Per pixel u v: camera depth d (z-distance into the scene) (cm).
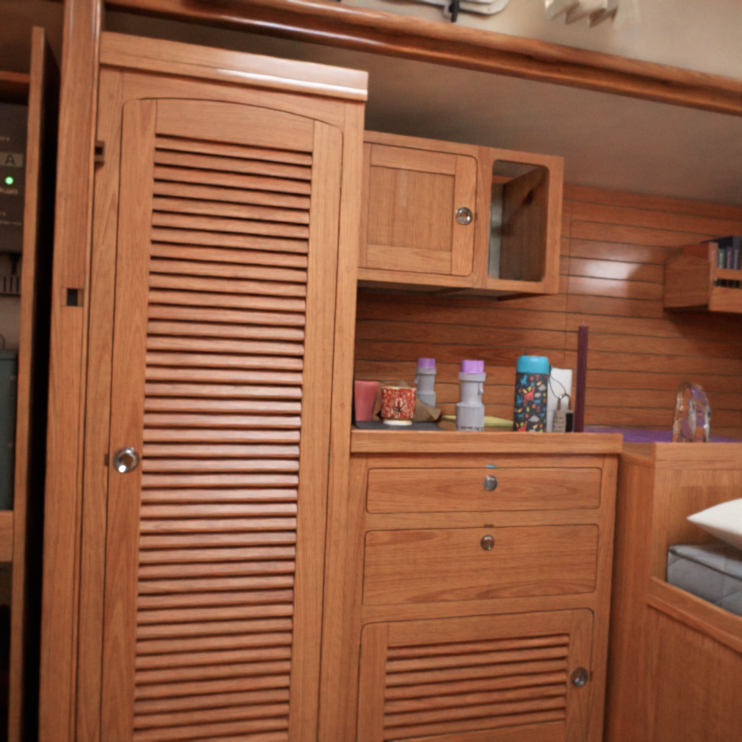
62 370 117.6
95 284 121.5
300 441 132.4
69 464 118.4
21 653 120.0
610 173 208.0
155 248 124.8
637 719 144.7
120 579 124.1
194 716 128.9
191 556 127.8
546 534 149.0
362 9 139.4
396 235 167.8
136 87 122.3
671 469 143.8
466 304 207.6
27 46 145.0
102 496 122.8
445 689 144.2
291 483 132.3
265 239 130.4
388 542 139.3
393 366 202.0
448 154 170.2
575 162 200.8
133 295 123.3
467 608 144.5
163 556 126.6
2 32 140.4
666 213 225.8
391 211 167.3
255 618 132.1
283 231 130.7
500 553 146.1
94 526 122.6
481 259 173.3
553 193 178.3
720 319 232.9
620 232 221.3
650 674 141.2
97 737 123.7
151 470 125.3
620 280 222.0
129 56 120.7
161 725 127.0
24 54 147.7
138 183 122.9
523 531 147.4
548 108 171.6
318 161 131.6
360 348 199.1
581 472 150.8
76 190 117.4
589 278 218.7
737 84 164.7
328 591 134.6
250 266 130.0
